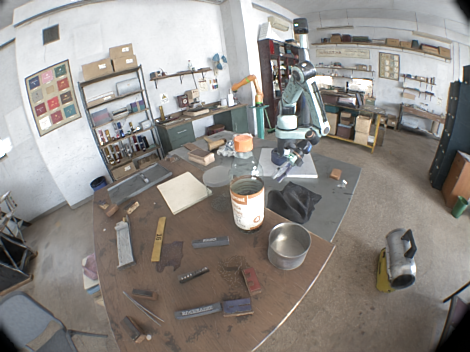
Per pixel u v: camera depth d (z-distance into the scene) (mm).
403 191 1452
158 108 2731
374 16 2385
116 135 2169
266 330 186
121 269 306
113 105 2176
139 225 451
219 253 352
